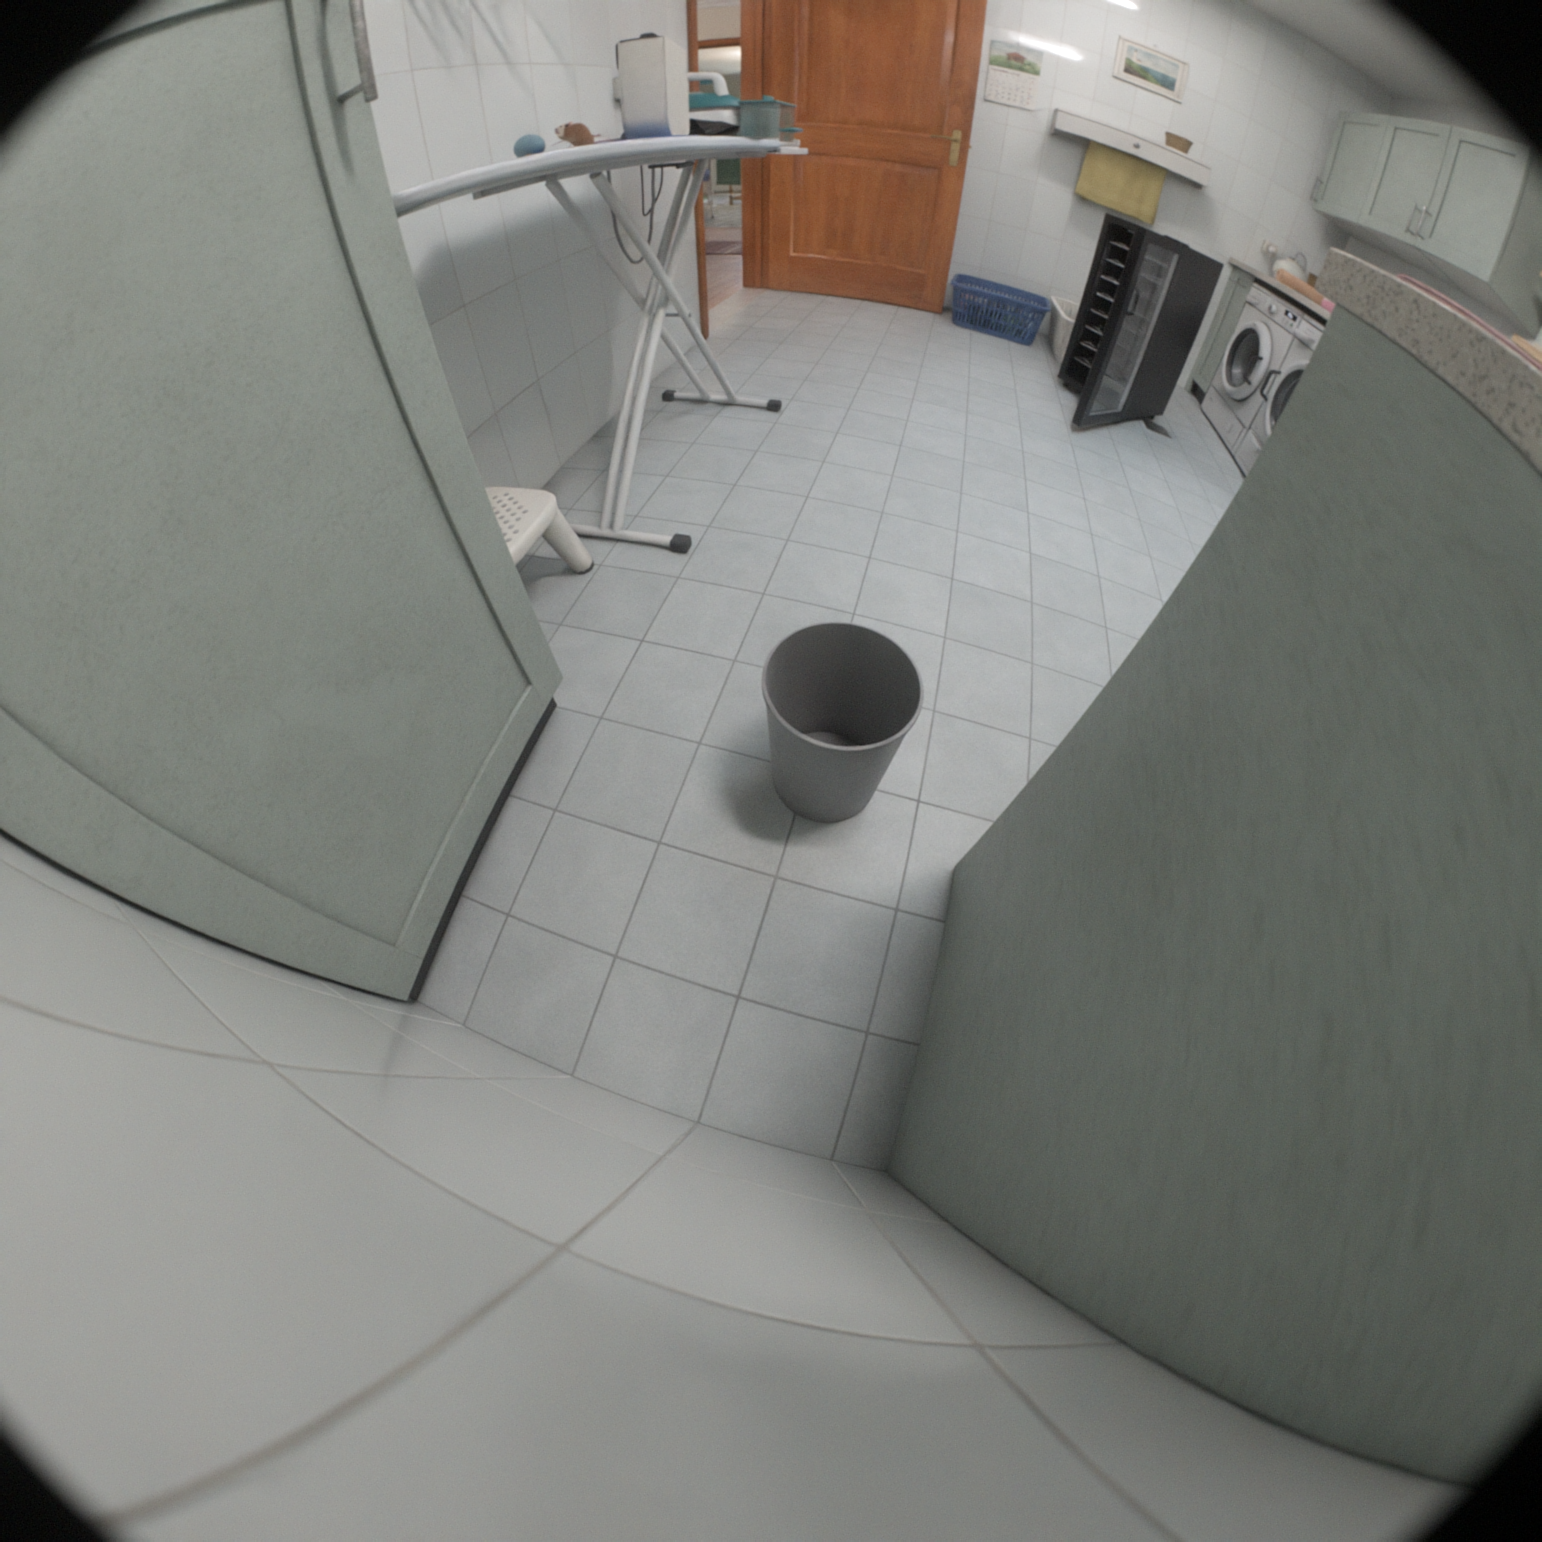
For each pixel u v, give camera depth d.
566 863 0.908
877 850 0.924
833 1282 0.237
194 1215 0.074
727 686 1.075
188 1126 0.112
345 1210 0.134
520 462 1.281
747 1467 0.075
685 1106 0.737
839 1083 0.754
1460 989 0.080
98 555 0.189
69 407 0.115
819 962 0.839
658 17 0.602
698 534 1.292
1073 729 0.531
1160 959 0.284
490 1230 0.180
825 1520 0.055
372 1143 0.206
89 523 0.172
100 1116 0.074
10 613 0.128
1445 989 0.087
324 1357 0.060
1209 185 1.115
